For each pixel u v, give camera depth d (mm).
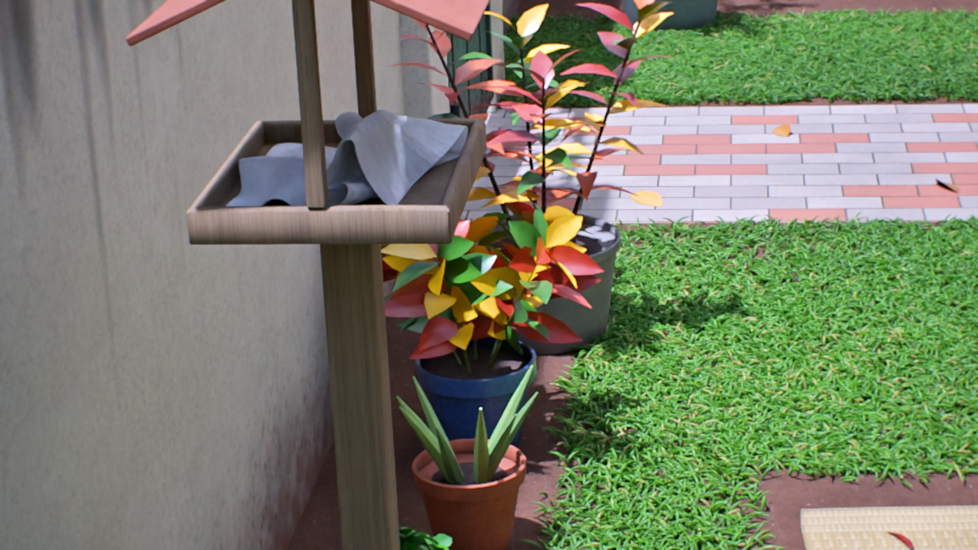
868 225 5311
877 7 7625
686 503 3873
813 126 6224
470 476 3746
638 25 4480
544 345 4619
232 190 2337
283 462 3780
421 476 3682
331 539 3844
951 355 4516
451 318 4057
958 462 4012
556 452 4089
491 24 6410
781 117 6328
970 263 5006
